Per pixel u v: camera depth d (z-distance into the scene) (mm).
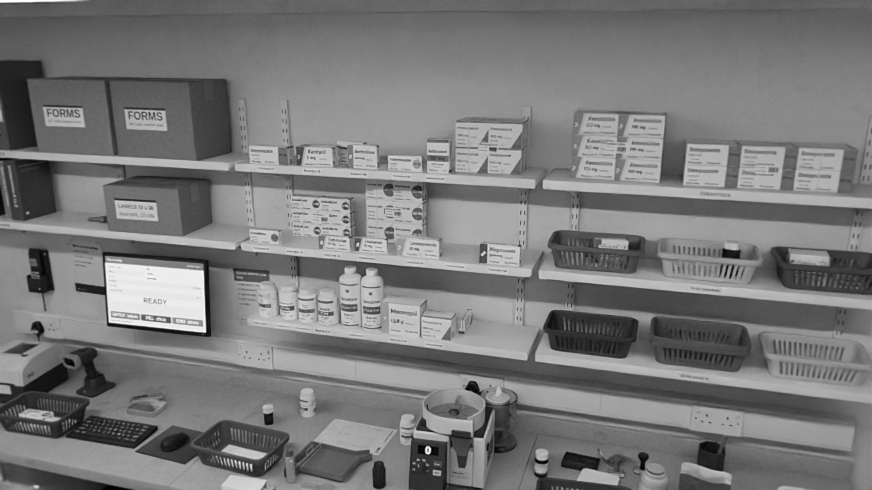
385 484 2175
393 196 2302
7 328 3091
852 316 2076
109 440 2395
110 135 2400
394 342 2289
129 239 2485
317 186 2465
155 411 2560
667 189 1914
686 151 1913
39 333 2937
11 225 2626
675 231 2156
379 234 2354
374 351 2581
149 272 2604
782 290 1916
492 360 2454
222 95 2416
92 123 2407
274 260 2598
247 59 2410
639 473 2219
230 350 2714
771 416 2181
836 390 1931
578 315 2277
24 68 2565
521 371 2433
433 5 2131
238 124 2488
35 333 2942
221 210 2606
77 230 2541
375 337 2305
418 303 2271
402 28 2227
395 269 2466
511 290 2363
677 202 2131
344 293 2316
